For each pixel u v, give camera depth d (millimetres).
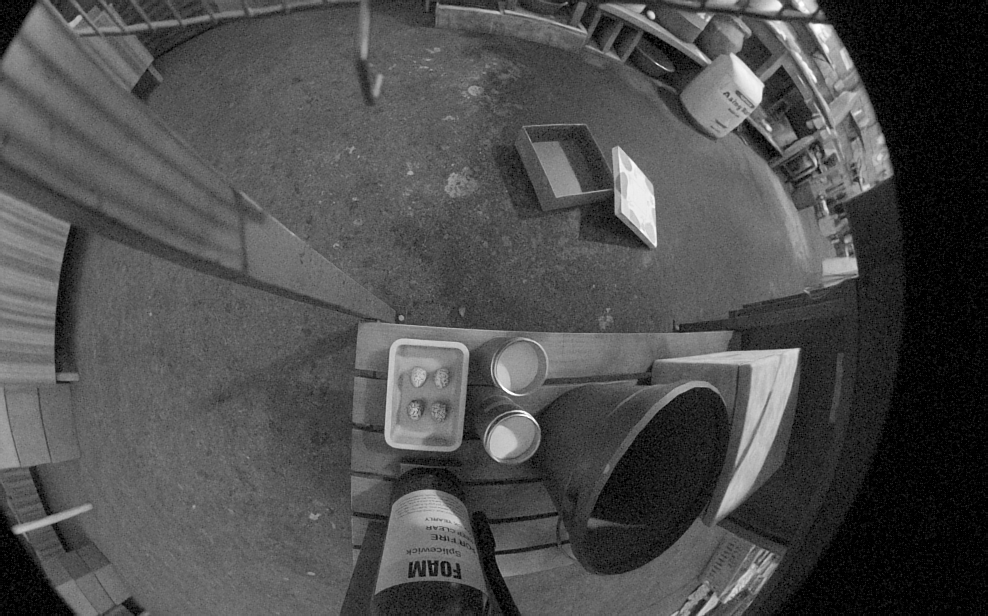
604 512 268
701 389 199
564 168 723
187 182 58
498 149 732
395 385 380
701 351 398
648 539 177
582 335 408
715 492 163
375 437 382
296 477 577
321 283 180
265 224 106
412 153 728
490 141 737
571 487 214
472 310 655
